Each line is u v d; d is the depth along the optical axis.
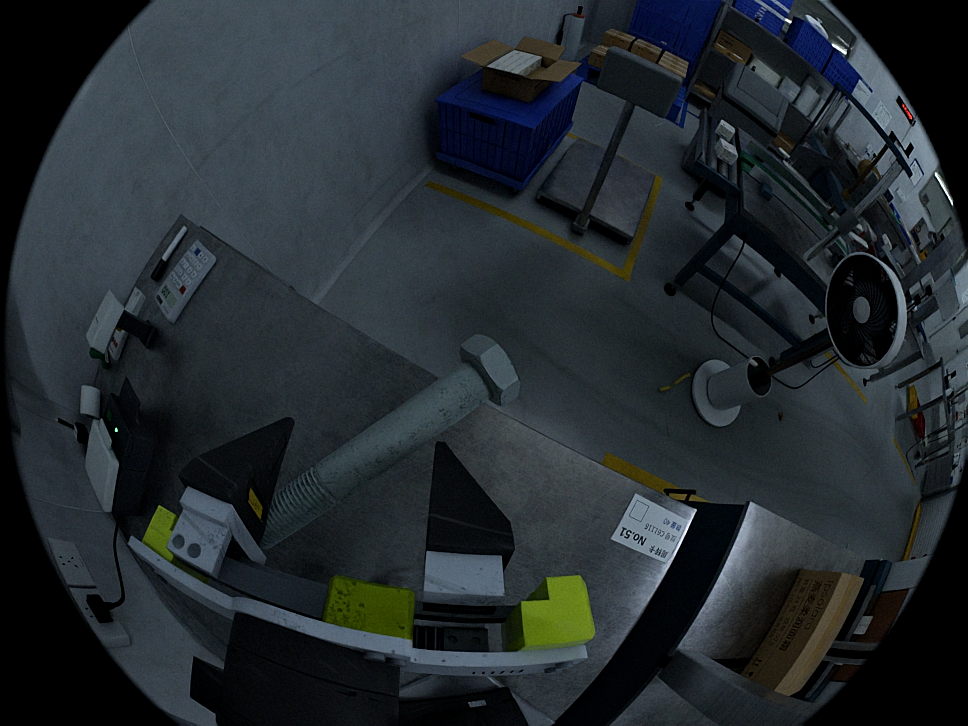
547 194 1.381
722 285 1.133
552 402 1.182
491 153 1.239
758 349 1.304
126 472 0.276
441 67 1.072
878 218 1.483
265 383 0.405
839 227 0.559
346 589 0.068
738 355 1.286
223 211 0.643
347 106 0.824
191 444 0.364
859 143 1.117
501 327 1.257
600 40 2.185
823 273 0.757
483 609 0.086
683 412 1.193
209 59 0.304
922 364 1.533
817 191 0.700
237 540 0.082
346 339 0.431
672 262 1.408
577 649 0.071
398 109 1.049
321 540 0.348
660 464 1.128
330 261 1.235
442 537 0.092
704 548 0.429
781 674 0.168
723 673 0.198
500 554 0.093
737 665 0.277
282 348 0.421
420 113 1.182
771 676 0.186
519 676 0.300
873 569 0.276
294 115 0.669
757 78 0.892
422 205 1.418
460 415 0.149
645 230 1.452
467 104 1.062
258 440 0.115
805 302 1.436
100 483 0.220
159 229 0.467
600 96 1.850
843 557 0.326
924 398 1.364
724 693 0.157
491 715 0.255
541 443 0.404
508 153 1.200
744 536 0.366
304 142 0.772
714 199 1.596
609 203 1.387
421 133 1.284
